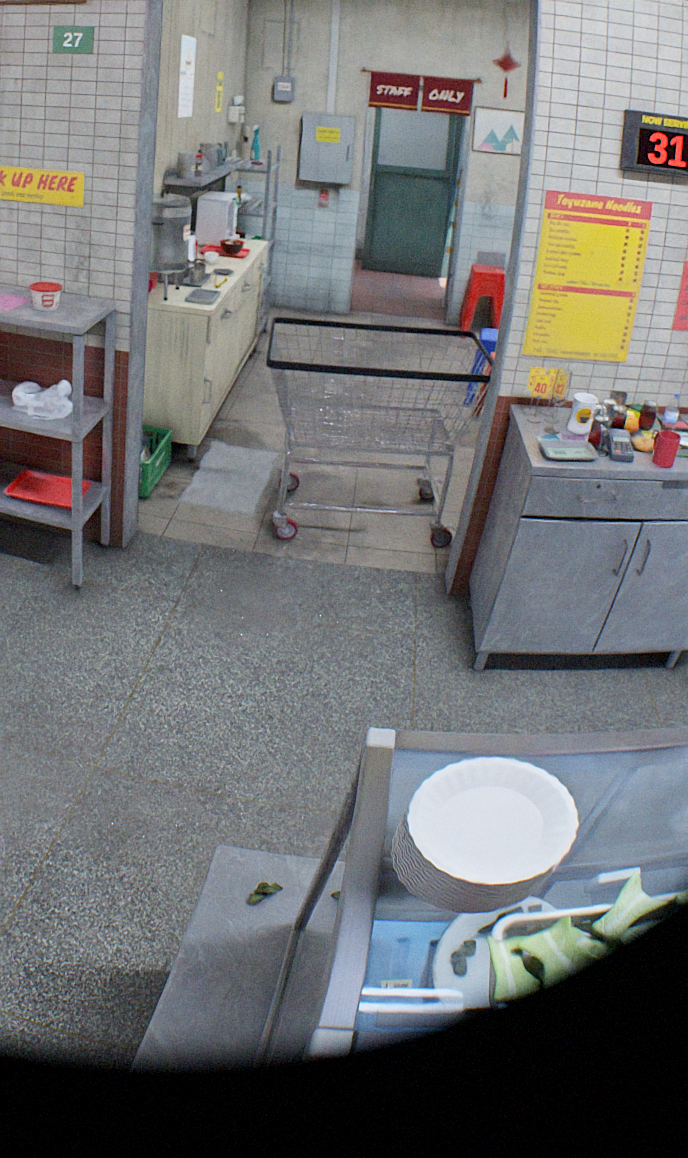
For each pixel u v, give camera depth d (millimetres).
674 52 2198
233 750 1901
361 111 6387
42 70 2823
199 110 5123
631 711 1836
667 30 2193
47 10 2783
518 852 435
